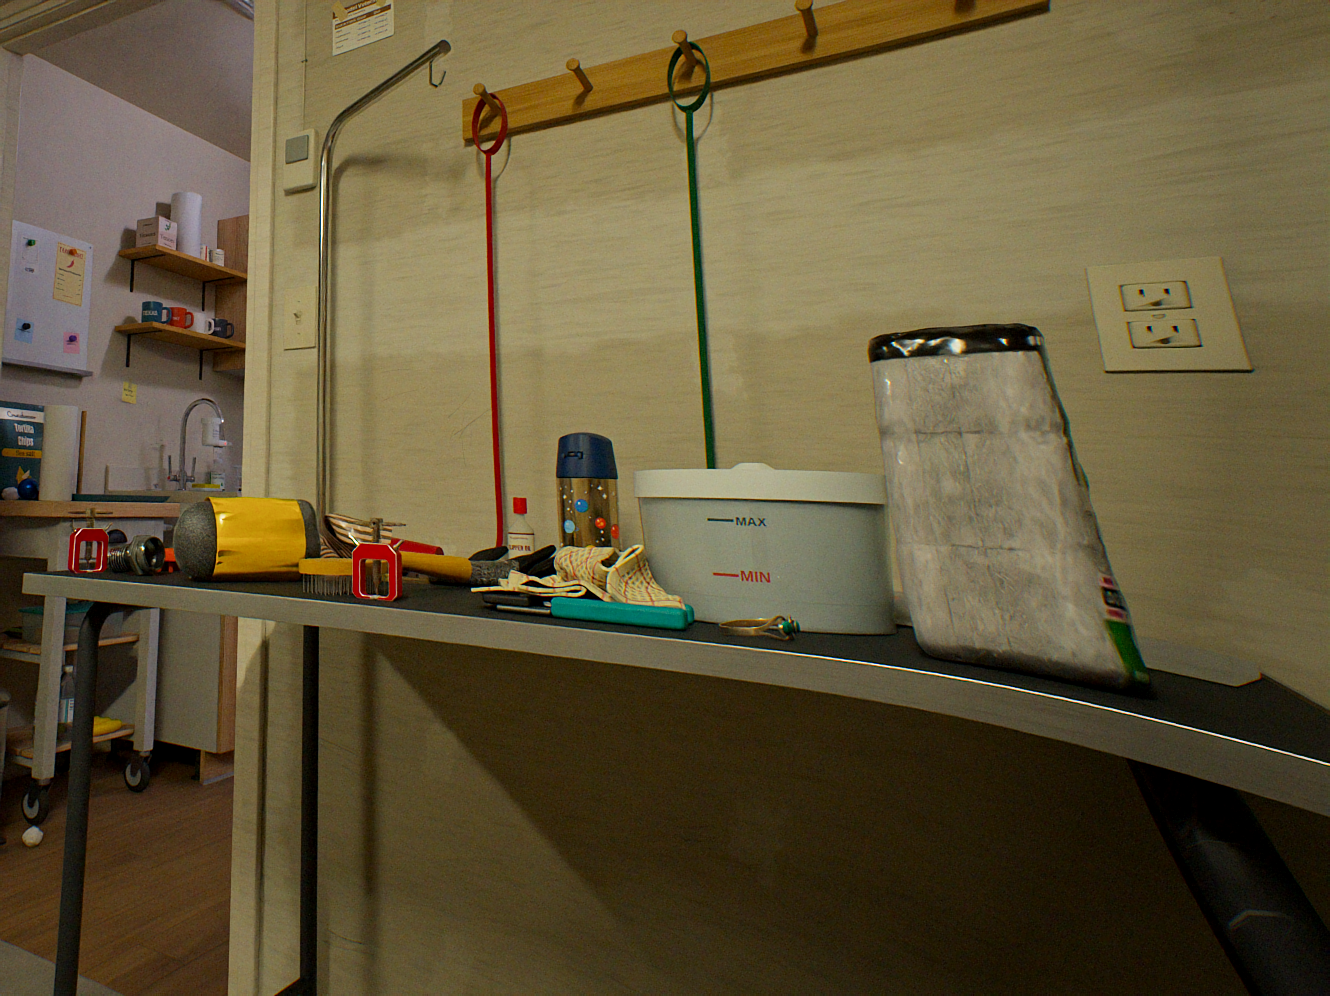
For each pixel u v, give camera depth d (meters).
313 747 1.470
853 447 1.199
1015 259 1.145
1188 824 0.618
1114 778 1.056
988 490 0.675
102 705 3.357
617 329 1.392
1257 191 1.073
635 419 1.356
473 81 1.603
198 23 3.203
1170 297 1.075
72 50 3.423
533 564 1.244
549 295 1.460
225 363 4.062
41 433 3.141
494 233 1.532
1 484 2.980
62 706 2.809
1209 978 1.033
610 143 1.445
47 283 3.391
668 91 1.389
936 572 0.682
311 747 1.470
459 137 1.600
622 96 1.428
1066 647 0.644
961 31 1.215
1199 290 1.070
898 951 1.122
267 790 1.610
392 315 1.618
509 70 1.567
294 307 1.738
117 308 3.675
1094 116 1.137
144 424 3.732
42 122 3.467
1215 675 0.829
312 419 1.679
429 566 1.032
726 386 1.294
